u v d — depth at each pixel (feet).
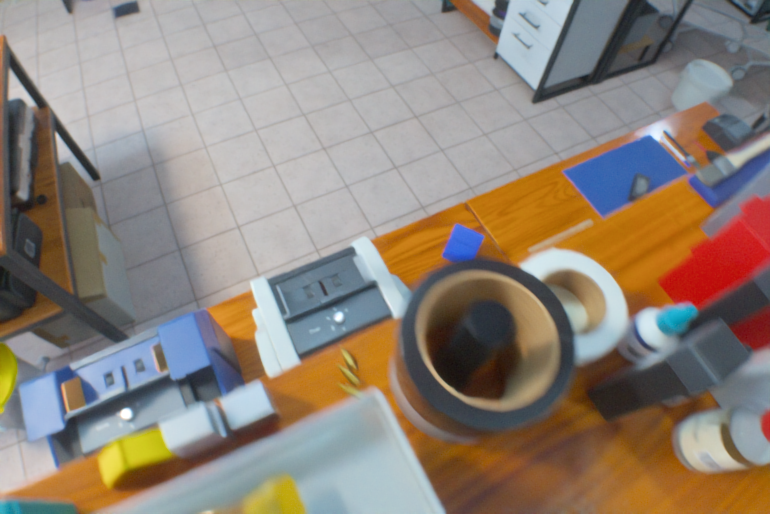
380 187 7.656
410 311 0.834
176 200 7.374
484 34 10.047
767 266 0.780
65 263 4.723
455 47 9.739
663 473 0.971
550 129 8.535
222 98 8.653
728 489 0.947
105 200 7.321
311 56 9.396
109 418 2.332
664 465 0.980
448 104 8.776
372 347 1.112
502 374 1.088
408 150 8.113
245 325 3.688
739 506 0.924
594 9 7.412
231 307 3.765
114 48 9.449
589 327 1.093
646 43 9.298
